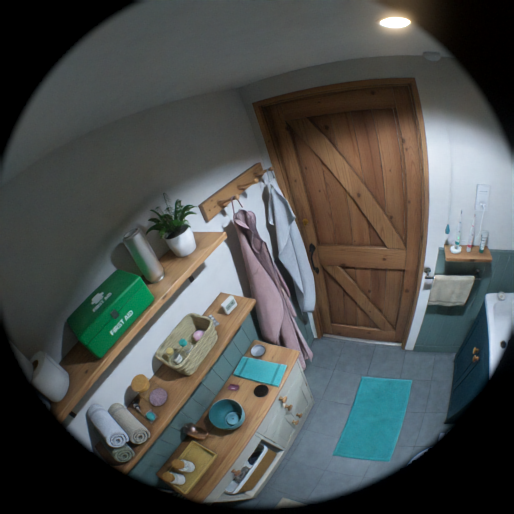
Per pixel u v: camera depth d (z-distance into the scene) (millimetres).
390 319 1694
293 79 989
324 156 1232
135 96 472
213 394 1039
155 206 805
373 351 1813
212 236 841
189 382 717
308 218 1522
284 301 1210
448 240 1040
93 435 480
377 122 996
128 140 682
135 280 568
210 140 1011
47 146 384
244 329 1251
